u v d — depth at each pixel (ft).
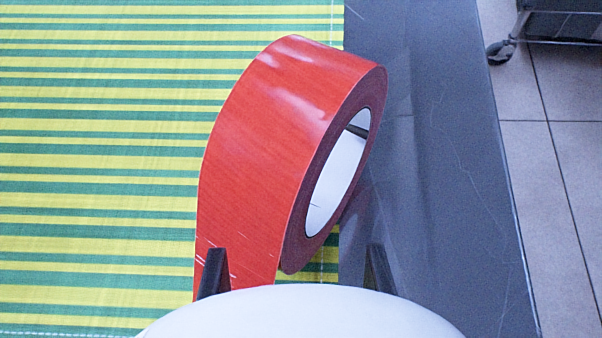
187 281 0.591
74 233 0.635
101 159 0.696
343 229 0.629
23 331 0.571
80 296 0.589
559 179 3.830
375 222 0.632
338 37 0.800
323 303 0.237
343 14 0.829
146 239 0.624
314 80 0.410
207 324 0.231
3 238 0.638
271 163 0.394
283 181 0.391
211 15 0.848
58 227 0.642
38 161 0.701
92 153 0.703
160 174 0.677
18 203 0.665
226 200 0.423
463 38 0.799
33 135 0.727
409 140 0.697
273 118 0.397
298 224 0.437
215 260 0.336
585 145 3.982
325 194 0.587
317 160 0.401
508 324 0.554
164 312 0.572
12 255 0.624
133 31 0.837
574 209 3.686
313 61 0.428
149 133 0.716
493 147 0.682
